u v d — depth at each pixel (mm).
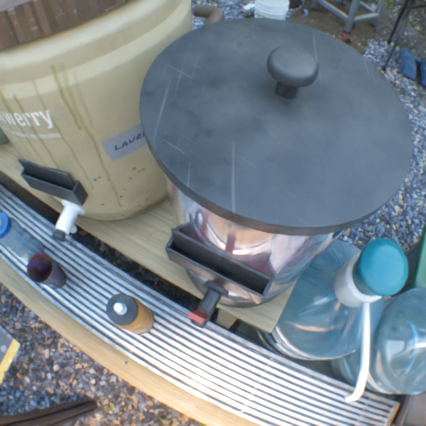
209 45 260
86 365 1113
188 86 236
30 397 1025
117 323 588
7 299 1206
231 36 267
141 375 742
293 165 207
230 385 710
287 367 753
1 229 646
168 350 770
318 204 196
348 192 200
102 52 279
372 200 198
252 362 735
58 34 248
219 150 211
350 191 200
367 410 688
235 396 697
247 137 216
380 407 666
